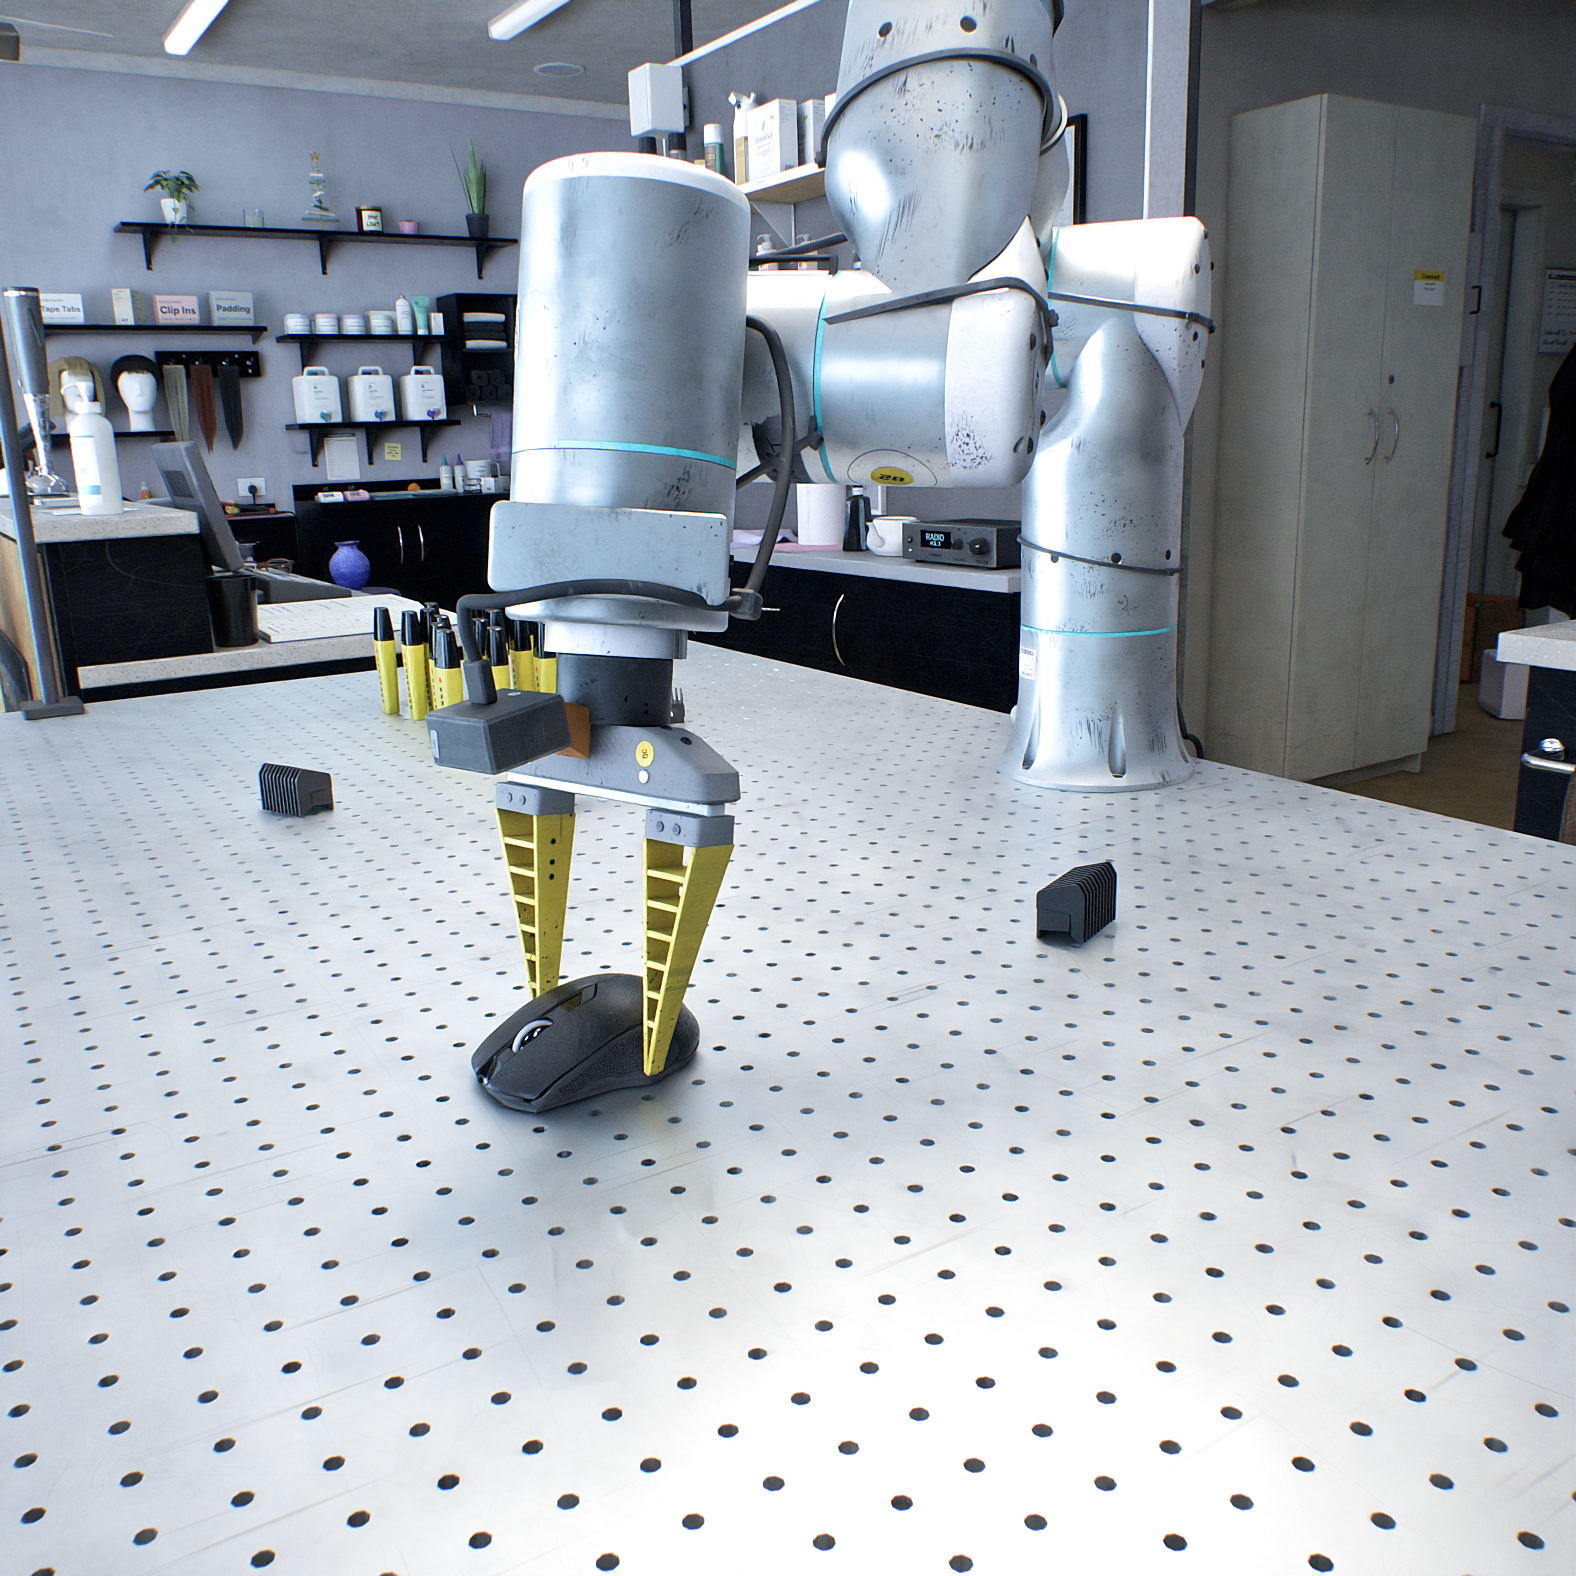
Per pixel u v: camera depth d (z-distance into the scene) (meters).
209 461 6.106
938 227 0.628
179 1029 0.694
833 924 0.814
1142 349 1.019
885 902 0.849
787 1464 0.390
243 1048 0.670
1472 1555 0.350
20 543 1.490
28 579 1.499
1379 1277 0.466
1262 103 4.019
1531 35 4.638
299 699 1.582
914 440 0.636
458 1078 0.632
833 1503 0.375
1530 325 6.595
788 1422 0.406
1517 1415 0.399
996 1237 0.496
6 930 0.845
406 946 0.799
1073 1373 0.424
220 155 5.897
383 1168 0.555
